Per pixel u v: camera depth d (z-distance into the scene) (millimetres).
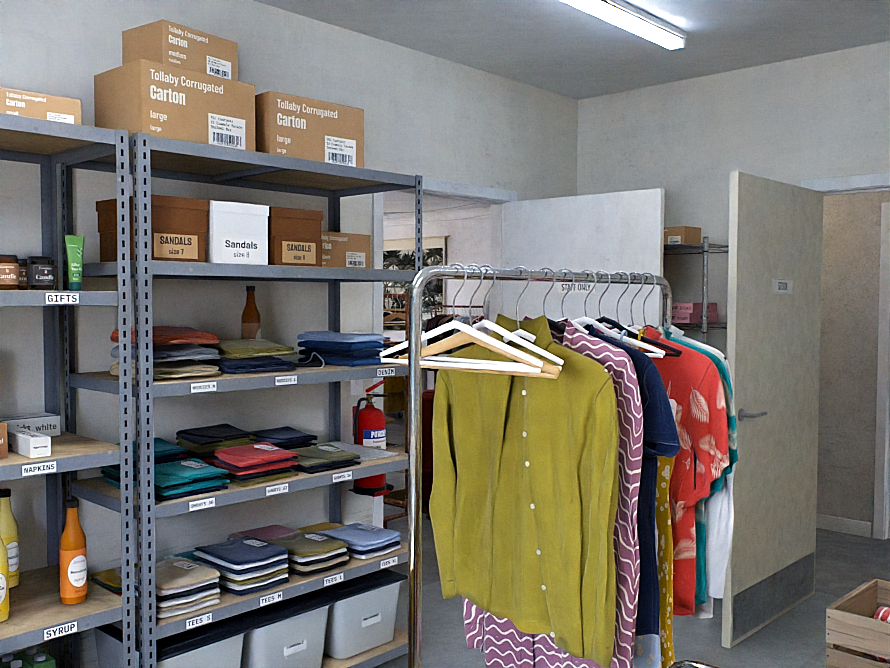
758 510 3745
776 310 3813
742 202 3532
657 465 1768
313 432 3743
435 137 4248
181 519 3285
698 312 4348
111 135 2451
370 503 4006
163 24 2709
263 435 3374
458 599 4184
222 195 3371
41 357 2880
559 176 5029
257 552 2988
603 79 4661
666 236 4466
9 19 2771
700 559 2016
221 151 2717
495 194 4581
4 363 2794
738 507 3599
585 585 1680
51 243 2868
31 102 2426
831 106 4138
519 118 4734
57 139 2564
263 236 2942
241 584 2863
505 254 4652
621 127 4941
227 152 2733
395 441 8814
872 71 4006
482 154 4514
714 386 1912
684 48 3833
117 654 2844
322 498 3793
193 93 2769
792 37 3905
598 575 1650
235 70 2955
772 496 3848
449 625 3851
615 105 4964
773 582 3885
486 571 1860
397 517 5472
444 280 10888
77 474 2983
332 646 3255
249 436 3184
